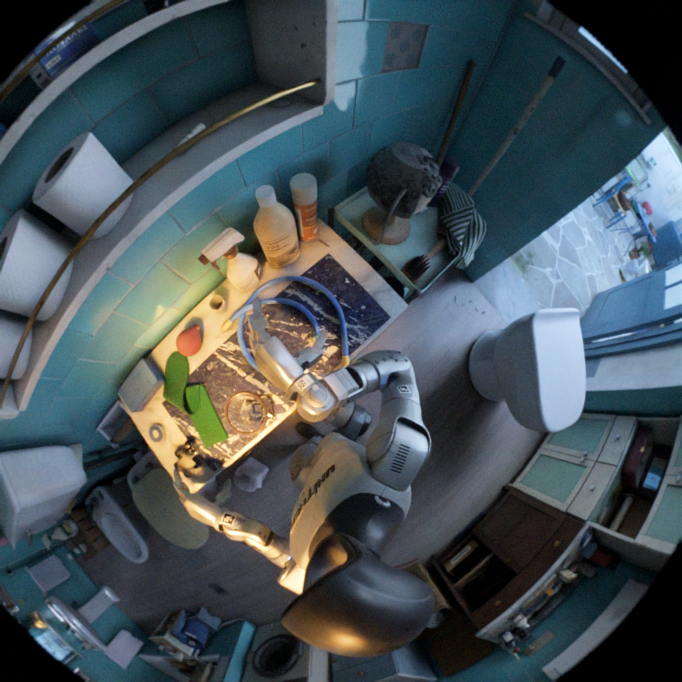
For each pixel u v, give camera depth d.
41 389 0.336
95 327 0.402
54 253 0.163
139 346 0.589
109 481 1.167
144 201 0.204
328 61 0.156
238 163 0.379
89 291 0.205
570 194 0.540
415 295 0.647
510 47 0.225
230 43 0.151
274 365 0.385
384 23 0.188
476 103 0.578
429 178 0.443
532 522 0.841
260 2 0.086
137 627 0.996
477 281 1.512
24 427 0.315
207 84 0.199
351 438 0.697
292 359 0.397
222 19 0.104
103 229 0.191
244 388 0.620
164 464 0.593
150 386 0.579
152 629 1.046
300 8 0.089
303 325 0.640
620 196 1.159
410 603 0.124
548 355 0.825
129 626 0.925
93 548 0.792
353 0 0.123
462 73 0.402
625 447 0.566
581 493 0.687
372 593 0.129
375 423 1.400
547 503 0.864
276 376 0.394
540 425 0.815
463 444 1.370
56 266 0.168
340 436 0.668
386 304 0.649
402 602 0.124
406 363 0.473
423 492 1.334
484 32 0.200
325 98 0.211
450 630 0.722
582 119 0.252
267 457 1.377
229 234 0.442
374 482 0.305
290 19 0.109
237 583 1.233
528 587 0.496
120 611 1.041
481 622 0.497
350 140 0.514
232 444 0.601
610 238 1.625
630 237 1.666
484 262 1.288
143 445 1.169
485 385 1.269
